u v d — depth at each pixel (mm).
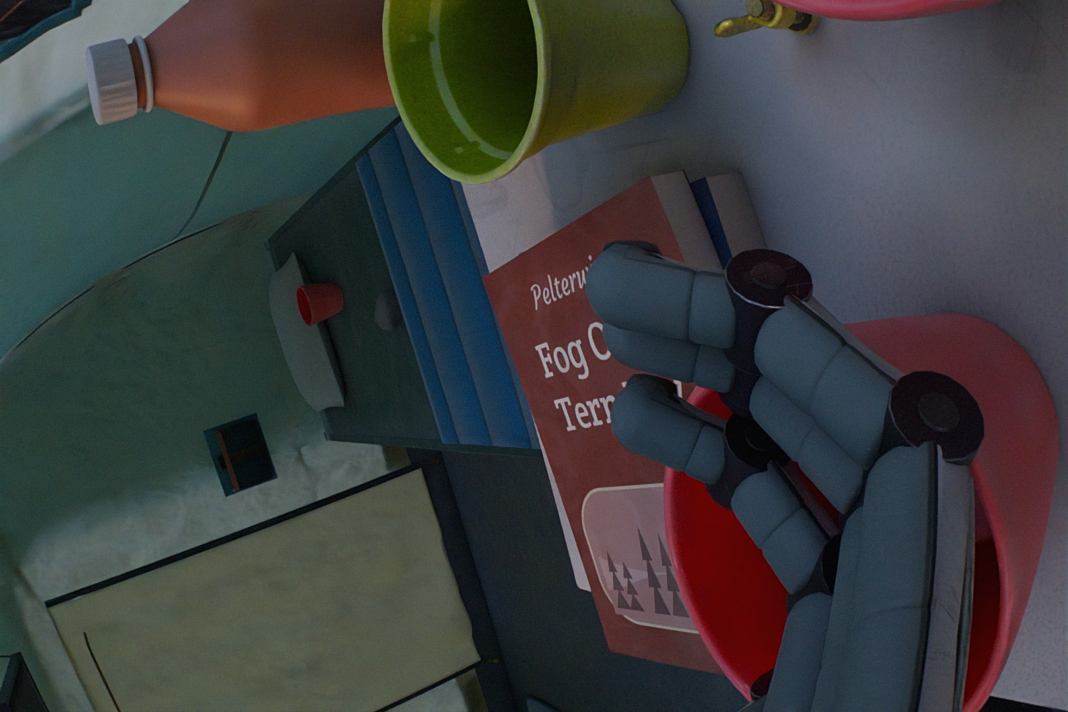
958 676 58
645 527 290
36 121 808
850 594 85
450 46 260
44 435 2187
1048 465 123
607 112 228
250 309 2463
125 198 1390
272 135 1508
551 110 204
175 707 2324
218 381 2420
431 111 264
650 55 219
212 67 257
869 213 191
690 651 283
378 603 2612
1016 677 168
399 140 1270
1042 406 133
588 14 198
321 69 272
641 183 231
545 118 206
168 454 2352
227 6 250
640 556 298
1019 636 167
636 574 304
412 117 262
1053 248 133
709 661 273
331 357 2068
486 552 2649
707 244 232
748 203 234
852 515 95
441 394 1459
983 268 158
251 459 2379
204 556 2375
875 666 59
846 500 98
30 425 2171
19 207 1040
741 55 212
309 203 1899
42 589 2173
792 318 91
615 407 135
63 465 2209
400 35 254
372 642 2597
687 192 232
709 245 232
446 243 1250
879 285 197
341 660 2545
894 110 168
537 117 198
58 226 1244
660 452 130
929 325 141
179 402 2368
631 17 209
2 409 2134
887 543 68
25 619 2139
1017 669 167
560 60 194
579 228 268
